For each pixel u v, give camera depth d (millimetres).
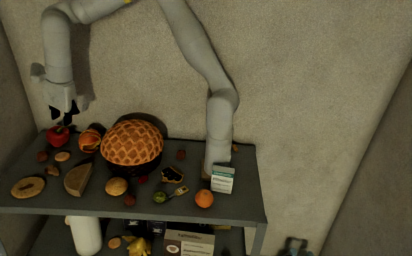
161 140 1153
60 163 1161
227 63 1140
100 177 1115
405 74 1134
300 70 1147
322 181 1459
